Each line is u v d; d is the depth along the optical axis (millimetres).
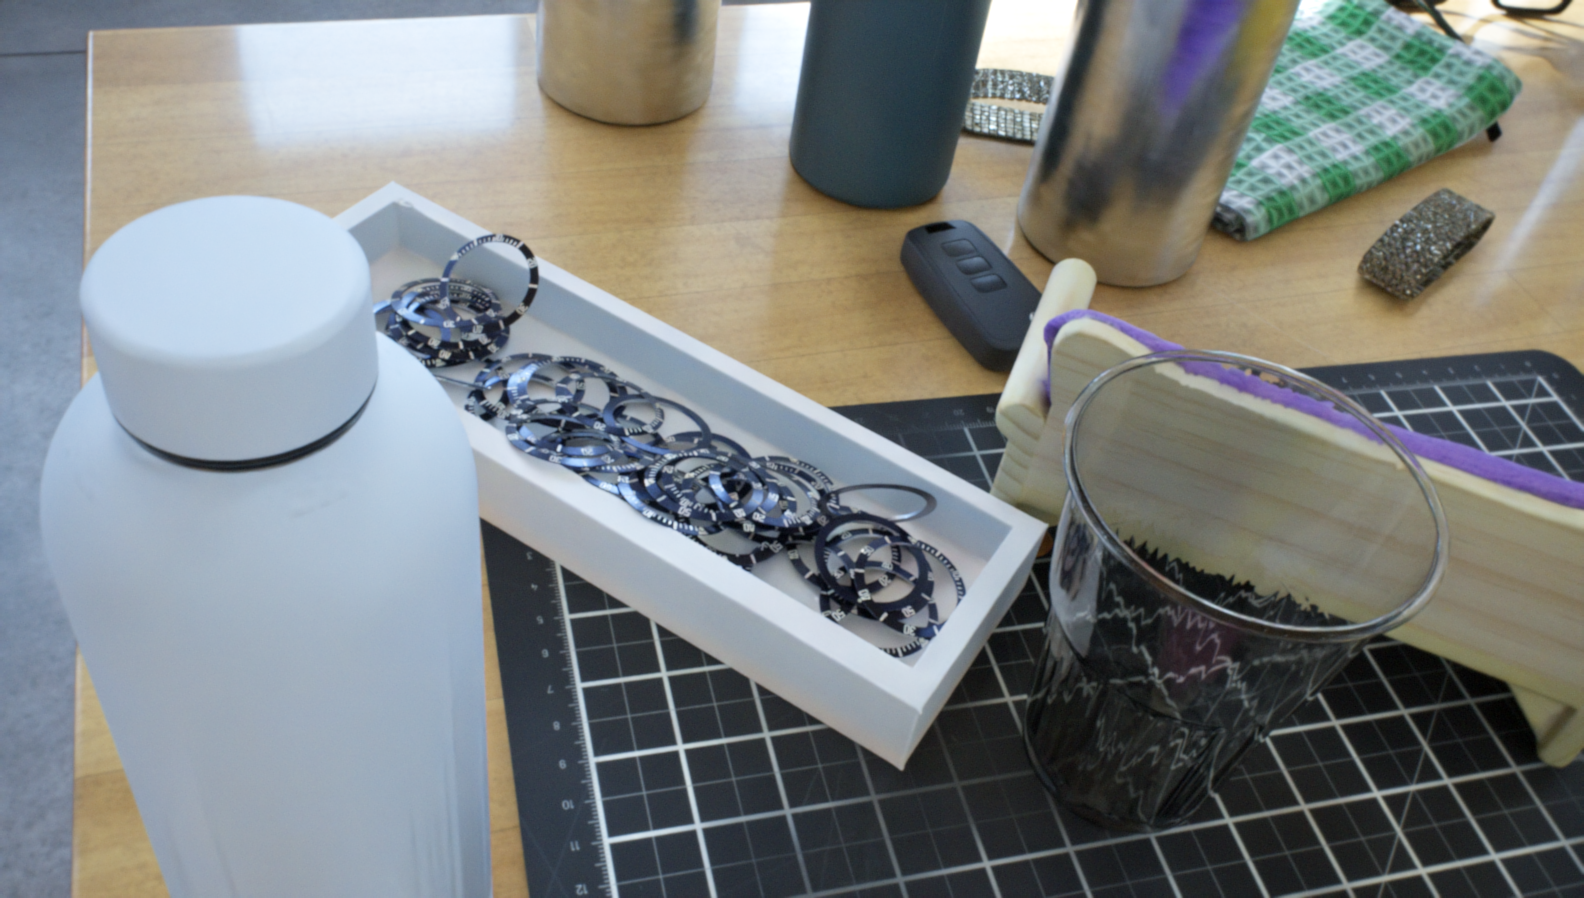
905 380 537
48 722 1220
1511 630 419
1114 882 398
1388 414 557
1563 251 663
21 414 1456
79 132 1793
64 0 1996
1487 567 407
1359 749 441
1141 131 542
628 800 395
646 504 460
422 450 234
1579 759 450
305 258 217
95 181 554
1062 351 412
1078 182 569
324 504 220
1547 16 837
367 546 224
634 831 388
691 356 482
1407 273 605
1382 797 430
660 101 622
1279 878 406
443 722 267
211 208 222
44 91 1842
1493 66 711
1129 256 581
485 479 445
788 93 667
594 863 380
